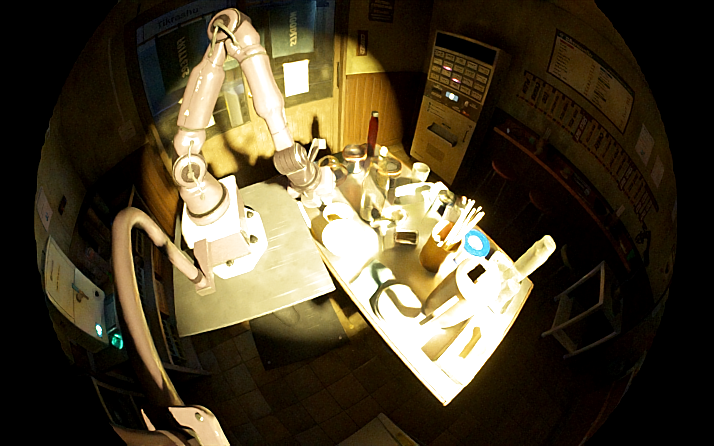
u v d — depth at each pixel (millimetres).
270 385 1021
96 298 378
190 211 430
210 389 895
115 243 99
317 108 1827
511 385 977
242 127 1466
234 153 1581
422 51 1868
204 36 851
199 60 965
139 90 676
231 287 522
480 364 401
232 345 1152
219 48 239
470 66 1315
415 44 1751
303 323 1320
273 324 1290
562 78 873
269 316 1322
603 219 900
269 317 1318
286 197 749
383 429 684
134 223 153
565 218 1407
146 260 984
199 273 328
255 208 709
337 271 619
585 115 841
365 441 647
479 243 627
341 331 1307
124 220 123
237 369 1047
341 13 1207
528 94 1263
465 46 1232
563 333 997
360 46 1475
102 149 639
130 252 112
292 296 529
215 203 437
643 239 452
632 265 647
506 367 1088
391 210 780
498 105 1592
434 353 472
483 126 1714
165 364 583
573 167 1162
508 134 1427
